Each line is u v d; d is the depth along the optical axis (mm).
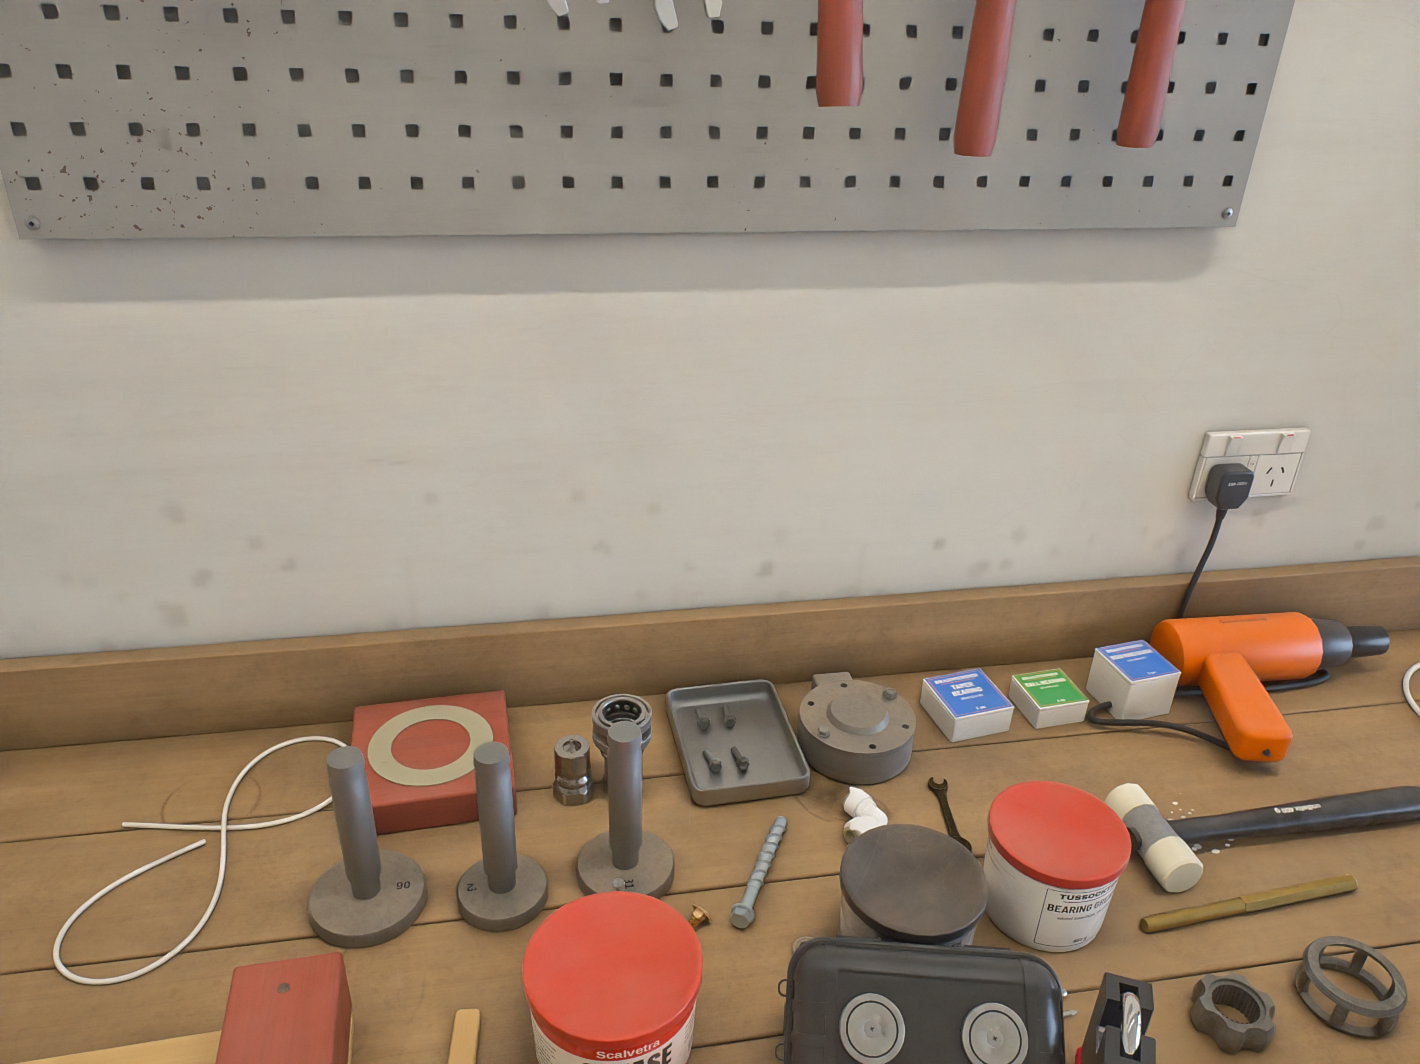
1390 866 940
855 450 1042
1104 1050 666
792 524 1070
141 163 793
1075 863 817
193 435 917
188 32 759
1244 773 1039
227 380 900
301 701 1037
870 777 999
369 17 775
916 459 1060
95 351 870
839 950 731
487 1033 769
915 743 1060
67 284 842
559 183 854
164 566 970
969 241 961
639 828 871
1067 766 1039
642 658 1086
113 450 911
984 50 814
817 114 865
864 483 1062
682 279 930
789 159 878
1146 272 1008
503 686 1072
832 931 858
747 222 896
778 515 1062
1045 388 1048
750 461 1027
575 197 861
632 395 973
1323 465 1156
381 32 781
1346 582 1214
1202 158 942
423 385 933
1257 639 1126
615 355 952
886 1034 696
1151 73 846
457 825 943
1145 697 1091
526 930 848
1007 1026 696
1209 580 1177
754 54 834
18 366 865
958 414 1044
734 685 1100
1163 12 826
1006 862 832
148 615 990
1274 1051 778
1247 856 944
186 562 972
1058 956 844
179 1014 773
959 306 990
